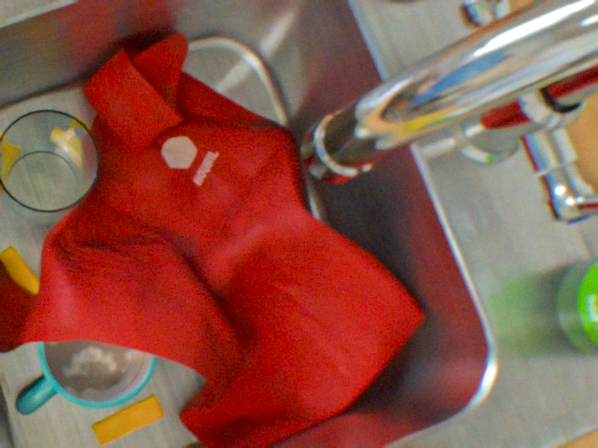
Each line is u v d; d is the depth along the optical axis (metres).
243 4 0.665
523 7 0.237
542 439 0.526
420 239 0.582
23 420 0.678
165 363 0.685
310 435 0.606
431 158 0.554
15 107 0.714
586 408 0.529
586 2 0.221
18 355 0.685
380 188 0.611
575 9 0.223
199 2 0.646
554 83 0.463
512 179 0.552
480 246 0.545
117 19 0.624
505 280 0.542
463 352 0.566
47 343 0.681
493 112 0.509
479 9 0.506
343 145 0.309
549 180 0.496
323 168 0.332
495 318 0.538
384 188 0.605
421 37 0.566
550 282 0.542
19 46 0.610
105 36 0.647
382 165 0.599
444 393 0.567
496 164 0.553
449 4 0.569
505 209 0.549
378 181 0.610
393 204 0.601
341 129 0.307
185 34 0.700
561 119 0.476
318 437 0.595
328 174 0.334
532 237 0.546
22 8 0.568
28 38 0.602
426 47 0.565
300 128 0.697
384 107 0.277
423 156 0.554
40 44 0.620
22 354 0.685
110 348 0.680
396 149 0.291
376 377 0.661
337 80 0.620
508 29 0.236
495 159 0.547
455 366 0.573
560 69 0.231
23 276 0.685
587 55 0.225
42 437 0.676
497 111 0.505
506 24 0.238
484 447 0.526
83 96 0.716
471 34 0.248
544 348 0.535
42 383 0.601
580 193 0.485
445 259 0.561
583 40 0.223
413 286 0.609
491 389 0.532
